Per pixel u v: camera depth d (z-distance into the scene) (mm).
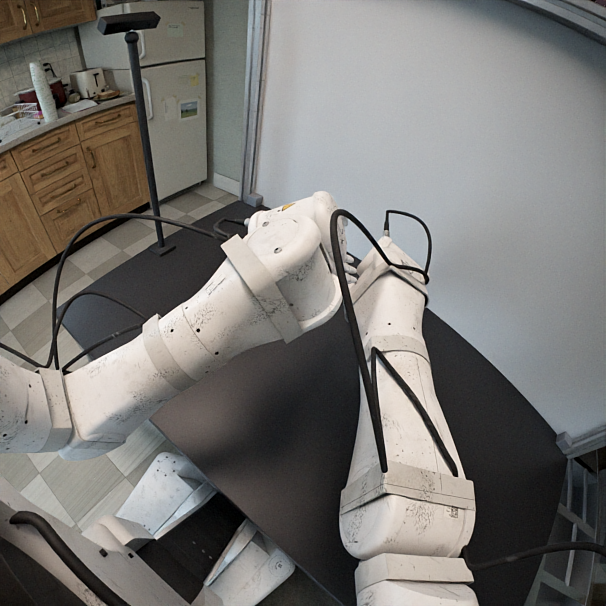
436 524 176
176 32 1000
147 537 402
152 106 1308
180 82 1308
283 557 783
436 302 698
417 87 348
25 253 1558
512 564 441
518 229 399
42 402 269
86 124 1224
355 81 425
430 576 159
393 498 182
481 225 465
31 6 619
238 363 656
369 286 323
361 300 339
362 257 796
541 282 420
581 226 276
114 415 314
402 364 255
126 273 784
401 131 452
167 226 1974
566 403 497
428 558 170
